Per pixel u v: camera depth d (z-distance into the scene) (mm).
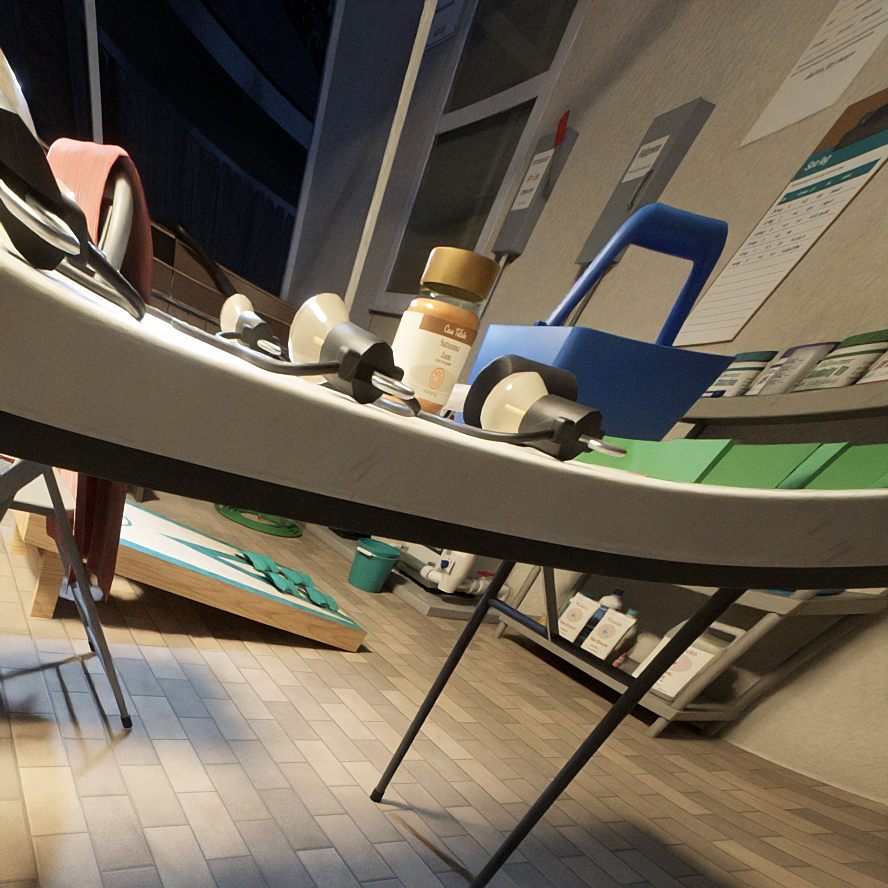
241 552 2215
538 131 3278
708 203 2672
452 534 461
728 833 1750
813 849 1784
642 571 573
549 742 1968
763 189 2566
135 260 916
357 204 4341
